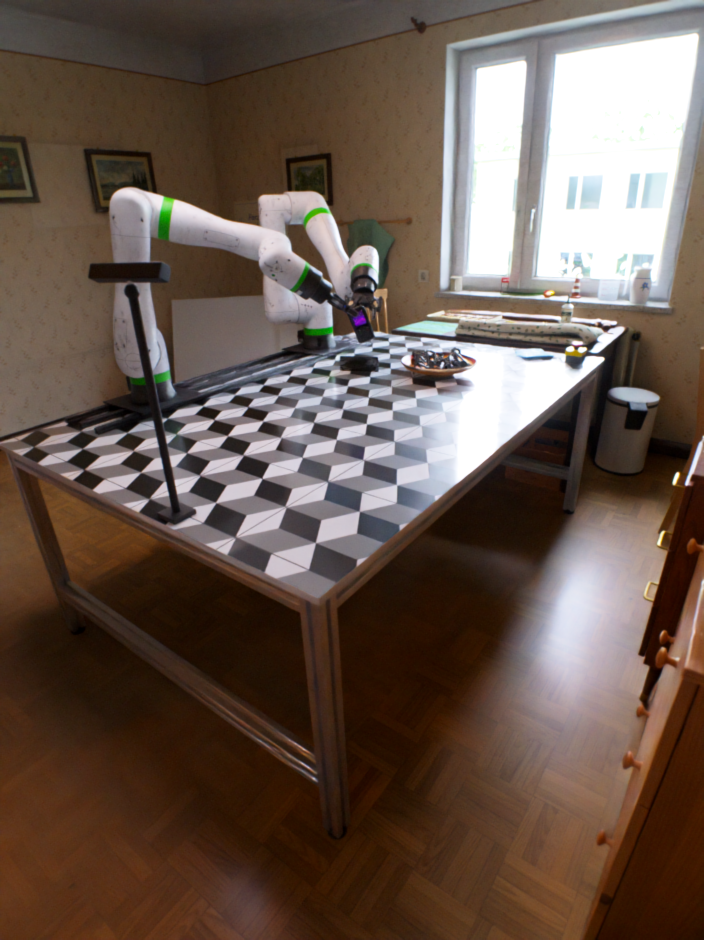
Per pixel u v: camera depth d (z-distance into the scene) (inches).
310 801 51.72
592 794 51.12
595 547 89.63
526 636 71.33
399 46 123.07
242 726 51.07
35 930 41.75
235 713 51.07
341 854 47.08
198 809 51.21
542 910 42.32
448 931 41.35
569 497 98.85
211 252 178.33
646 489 107.57
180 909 43.26
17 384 138.89
